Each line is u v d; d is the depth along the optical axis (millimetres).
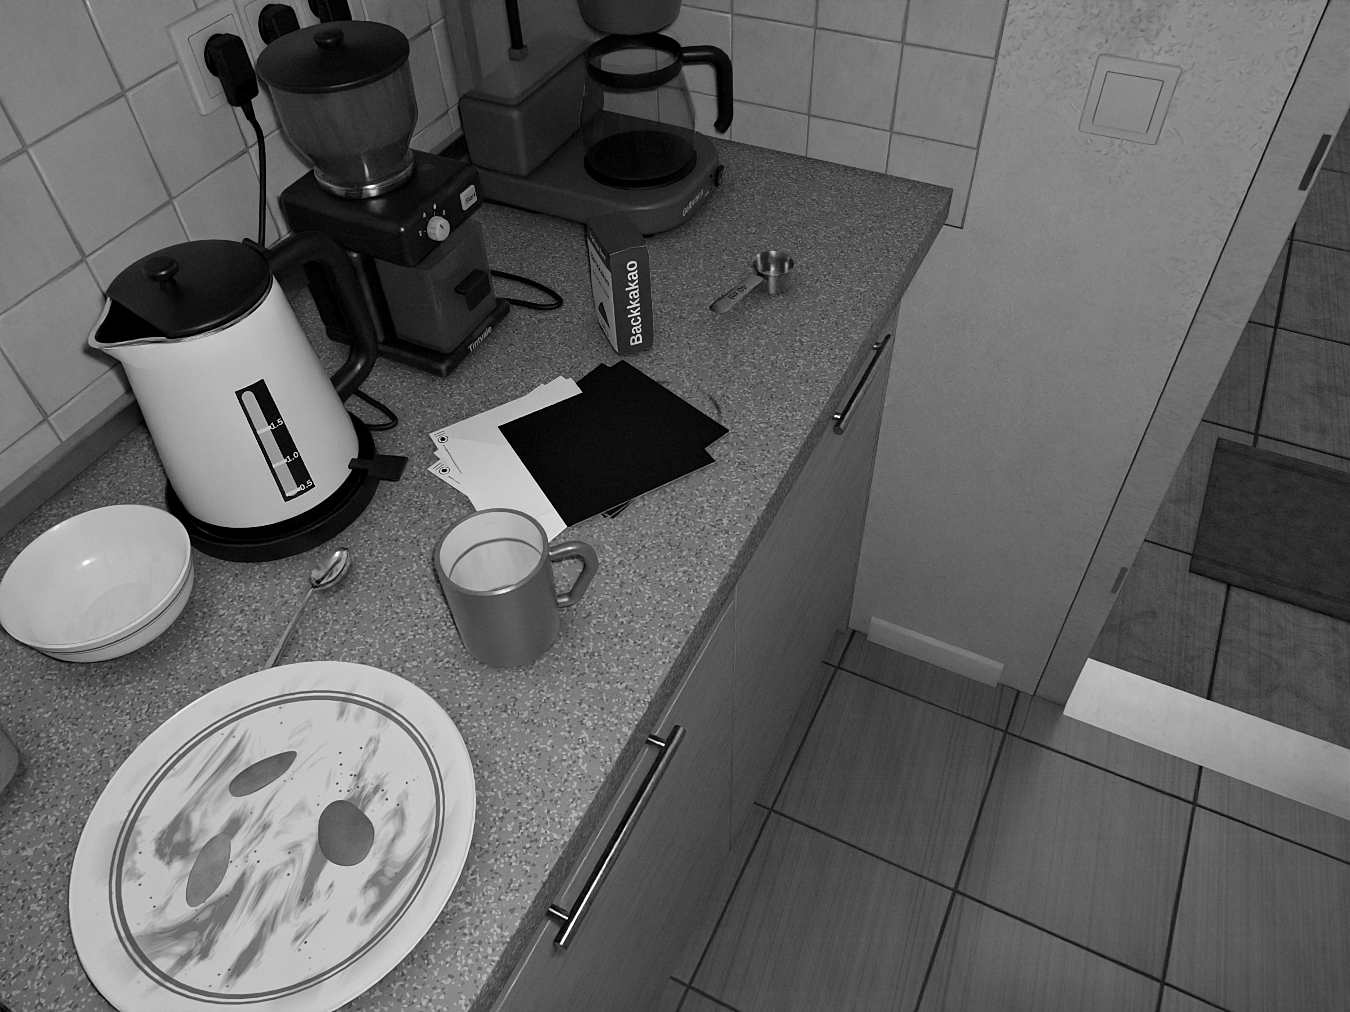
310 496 848
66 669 794
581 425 955
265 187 1022
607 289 977
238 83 944
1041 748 1724
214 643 805
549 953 865
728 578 847
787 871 1596
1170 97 1031
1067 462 1412
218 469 801
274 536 859
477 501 895
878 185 1224
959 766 1706
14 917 664
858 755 1726
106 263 914
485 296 992
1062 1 1025
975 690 1803
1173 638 1862
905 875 1586
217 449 788
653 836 1062
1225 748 1705
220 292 741
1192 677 1806
